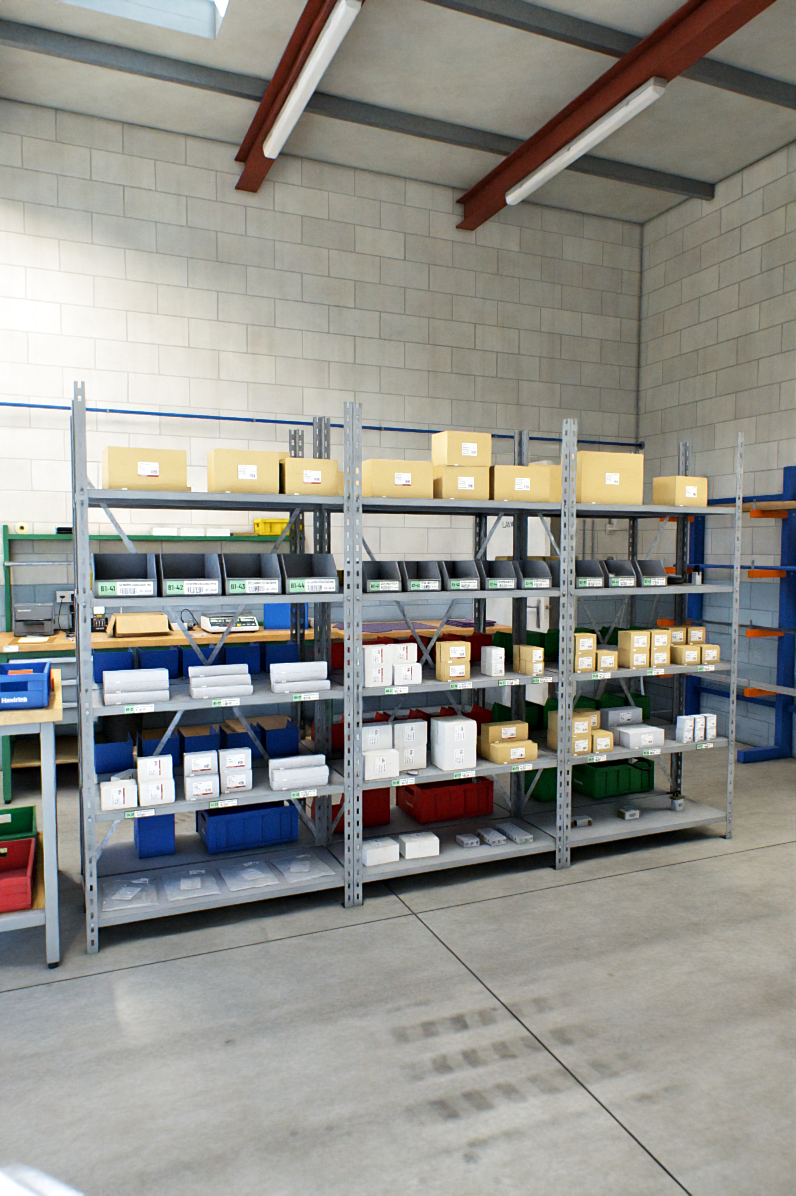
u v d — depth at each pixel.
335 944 2.946
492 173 5.732
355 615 3.184
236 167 5.565
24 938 2.985
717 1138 1.980
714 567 5.981
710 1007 2.547
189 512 5.586
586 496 3.615
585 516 4.515
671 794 4.363
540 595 3.516
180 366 5.503
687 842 3.981
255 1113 2.064
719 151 5.635
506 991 2.636
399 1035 2.396
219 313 5.582
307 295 5.814
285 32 4.348
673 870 3.634
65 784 4.931
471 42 4.430
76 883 3.476
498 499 3.440
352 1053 2.310
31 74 4.740
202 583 2.968
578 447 6.797
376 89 4.886
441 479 3.349
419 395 6.203
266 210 5.663
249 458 3.012
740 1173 1.869
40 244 5.124
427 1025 2.447
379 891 3.403
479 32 4.344
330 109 4.957
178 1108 2.082
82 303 5.240
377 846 3.399
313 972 2.751
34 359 5.151
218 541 5.676
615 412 6.922
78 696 3.211
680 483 3.805
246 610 5.784
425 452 6.253
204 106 5.078
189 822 4.253
